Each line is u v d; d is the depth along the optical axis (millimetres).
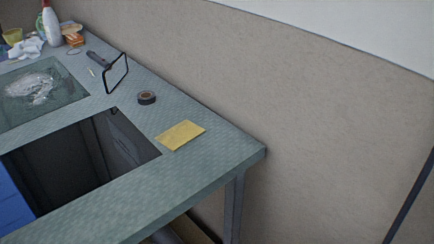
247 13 598
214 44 721
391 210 522
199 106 852
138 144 719
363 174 543
